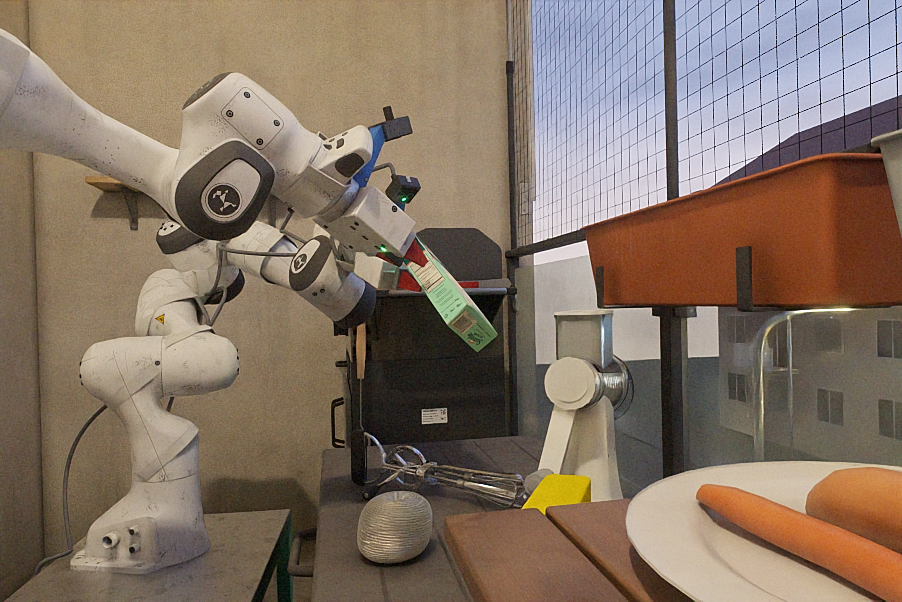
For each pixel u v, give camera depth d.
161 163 0.722
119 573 1.007
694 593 0.236
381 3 2.252
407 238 0.764
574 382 0.727
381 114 2.254
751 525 0.304
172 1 2.115
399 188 0.967
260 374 2.176
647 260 0.946
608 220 1.042
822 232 0.608
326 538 0.780
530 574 0.295
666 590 0.276
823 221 0.605
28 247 1.993
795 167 0.626
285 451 2.193
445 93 2.299
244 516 1.264
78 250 2.062
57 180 2.049
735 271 0.745
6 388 1.839
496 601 0.270
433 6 2.289
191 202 0.635
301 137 0.692
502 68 2.341
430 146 2.289
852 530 0.300
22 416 1.928
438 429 1.649
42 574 1.010
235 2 2.155
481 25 2.325
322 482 1.029
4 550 1.805
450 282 0.815
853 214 0.603
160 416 1.055
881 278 0.619
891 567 0.239
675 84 1.219
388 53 2.258
